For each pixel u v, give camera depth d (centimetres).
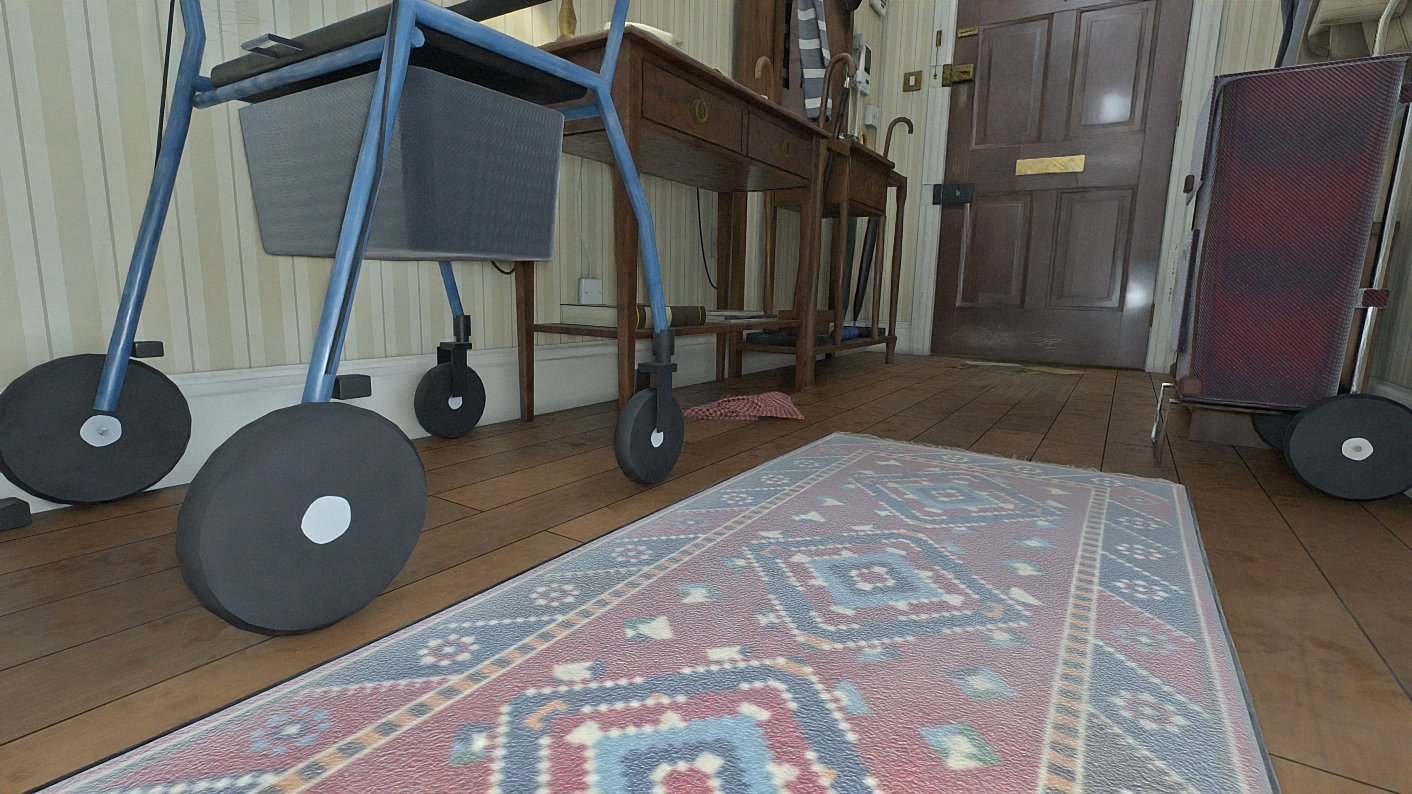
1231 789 40.3
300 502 53.8
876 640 56.5
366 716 44.9
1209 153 116.6
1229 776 41.4
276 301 105.4
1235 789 40.3
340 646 54.5
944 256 317.8
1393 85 95.4
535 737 43.3
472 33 66.5
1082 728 45.6
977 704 47.9
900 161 323.3
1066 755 42.9
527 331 141.0
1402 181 97.5
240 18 97.1
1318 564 77.0
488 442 125.3
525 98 86.2
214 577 48.9
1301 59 138.9
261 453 50.8
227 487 49.0
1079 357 292.1
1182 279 122.1
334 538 56.5
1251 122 103.7
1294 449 104.3
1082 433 147.9
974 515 89.2
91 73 84.2
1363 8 121.8
